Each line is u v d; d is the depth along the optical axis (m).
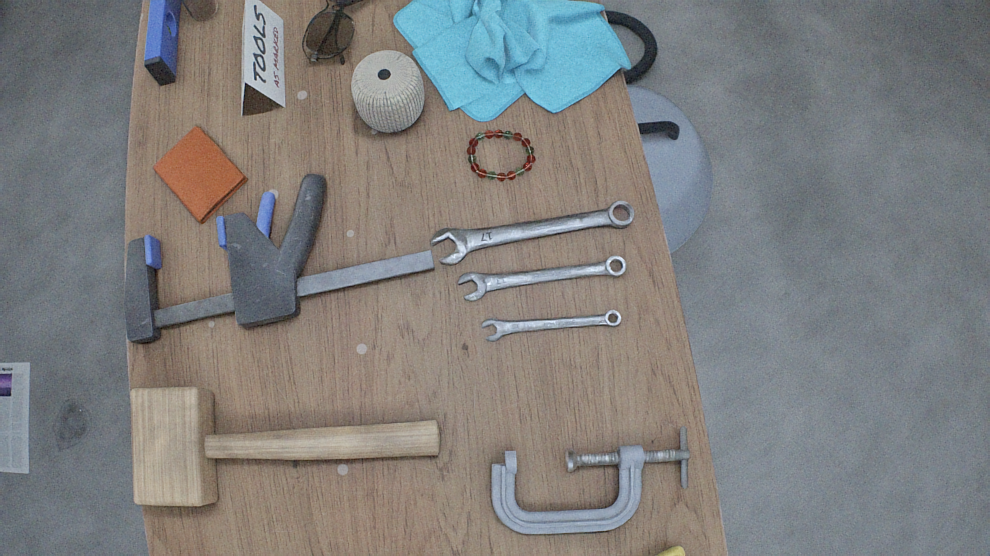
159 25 0.678
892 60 1.600
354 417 0.632
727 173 1.499
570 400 0.640
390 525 0.609
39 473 1.303
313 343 0.648
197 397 0.581
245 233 0.647
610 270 0.661
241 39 0.731
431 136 0.702
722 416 1.368
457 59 0.721
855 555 1.294
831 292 1.436
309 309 0.656
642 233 0.680
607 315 0.652
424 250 0.672
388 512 0.612
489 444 0.629
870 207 1.489
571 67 0.722
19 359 1.364
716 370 1.391
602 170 0.696
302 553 0.600
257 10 0.684
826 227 1.473
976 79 1.603
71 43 1.574
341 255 0.670
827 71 1.579
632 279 0.669
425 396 0.638
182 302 0.655
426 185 0.689
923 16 1.649
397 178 0.690
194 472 0.562
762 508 1.322
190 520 0.604
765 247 1.458
